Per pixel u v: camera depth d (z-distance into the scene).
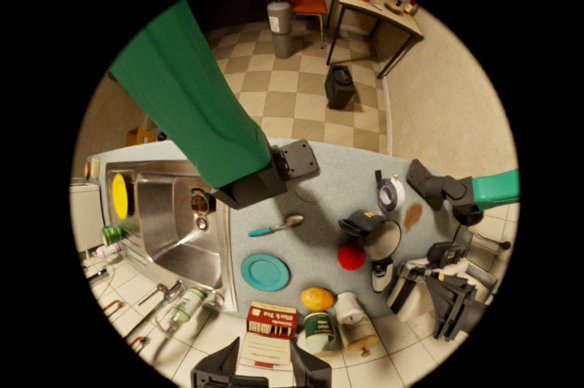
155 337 0.122
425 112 0.609
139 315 0.149
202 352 0.155
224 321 0.284
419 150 0.726
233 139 0.076
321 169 0.267
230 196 0.120
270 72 1.058
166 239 0.401
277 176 0.115
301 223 0.269
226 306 0.302
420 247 0.288
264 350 0.199
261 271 0.285
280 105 1.099
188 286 0.298
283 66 1.051
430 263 0.243
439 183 0.208
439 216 0.279
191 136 0.062
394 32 0.585
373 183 0.270
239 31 0.965
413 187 0.266
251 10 0.898
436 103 0.492
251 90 1.079
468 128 0.311
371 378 0.109
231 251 0.284
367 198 0.273
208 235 0.458
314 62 1.044
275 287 0.282
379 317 0.316
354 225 0.234
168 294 0.228
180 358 0.109
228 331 0.252
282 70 1.057
